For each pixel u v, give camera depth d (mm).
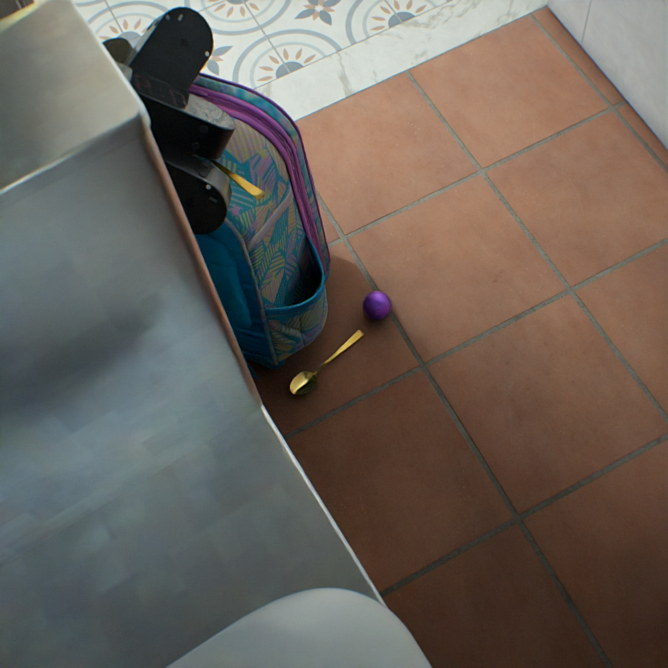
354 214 1374
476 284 1299
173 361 630
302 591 665
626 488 1143
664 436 1171
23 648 698
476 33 1525
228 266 1010
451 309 1283
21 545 720
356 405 1227
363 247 1345
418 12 1559
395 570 1120
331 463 1192
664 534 1112
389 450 1193
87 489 708
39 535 724
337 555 710
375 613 653
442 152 1414
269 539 721
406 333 1272
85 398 603
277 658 612
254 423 769
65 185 441
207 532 728
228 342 653
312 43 1546
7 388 545
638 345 1233
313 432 1214
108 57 453
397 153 1421
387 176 1402
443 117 1447
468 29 1531
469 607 1092
